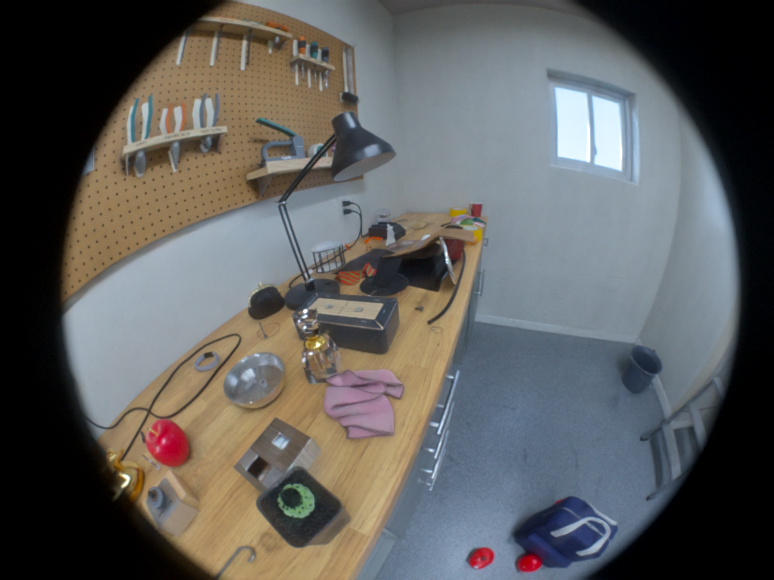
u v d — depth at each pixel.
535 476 0.810
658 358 0.967
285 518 0.133
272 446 0.234
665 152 0.709
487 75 1.053
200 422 0.280
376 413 0.317
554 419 1.070
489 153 1.337
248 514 0.168
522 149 1.236
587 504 0.394
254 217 0.626
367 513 0.195
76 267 0.137
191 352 0.442
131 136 0.178
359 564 0.141
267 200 0.658
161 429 0.184
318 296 0.525
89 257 0.171
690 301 0.742
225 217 0.530
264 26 0.310
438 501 0.794
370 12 0.751
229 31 0.248
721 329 0.401
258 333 0.514
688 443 0.466
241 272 0.616
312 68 0.603
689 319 0.736
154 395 0.303
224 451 0.244
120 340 0.268
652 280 1.164
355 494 0.217
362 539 0.165
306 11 0.436
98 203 0.167
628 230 1.135
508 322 1.863
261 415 0.315
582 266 1.416
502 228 1.551
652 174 0.857
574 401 1.137
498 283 1.757
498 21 0.767
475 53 0.986
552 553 0.355
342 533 0.170
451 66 1.097
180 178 0.358
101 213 0.182
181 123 0.285
